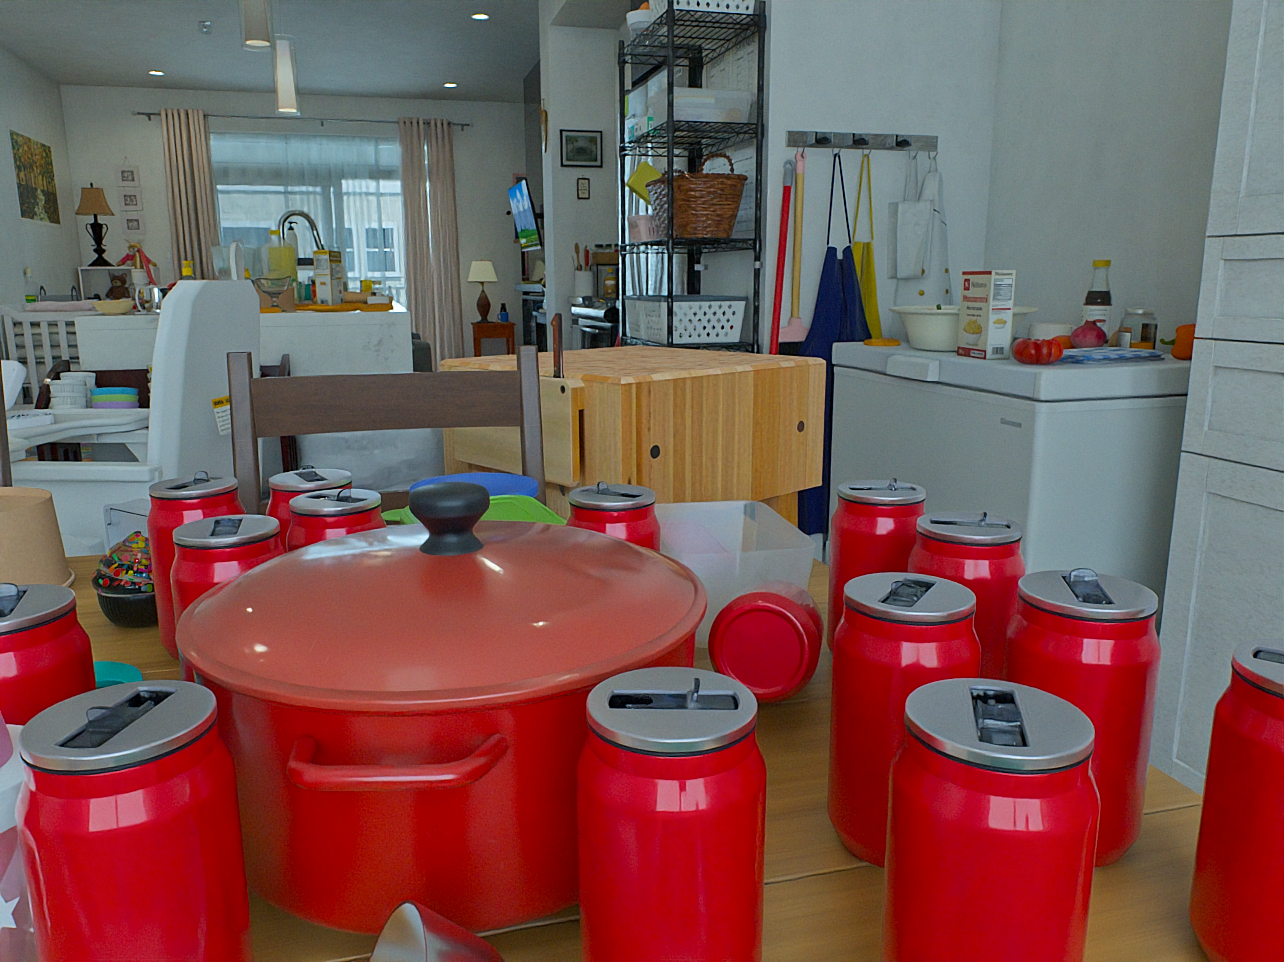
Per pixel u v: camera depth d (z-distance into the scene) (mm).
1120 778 425
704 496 1679
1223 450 1617
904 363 2248
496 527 516
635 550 488
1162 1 2226
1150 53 2268
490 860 370
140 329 2906
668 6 2530
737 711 317
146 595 739
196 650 391
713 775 304
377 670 357
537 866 379
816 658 554
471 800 362
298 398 1230
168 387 1456
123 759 294
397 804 360
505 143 9539
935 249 2763
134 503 902
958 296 2927
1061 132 2570
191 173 8696
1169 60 2217
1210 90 2116
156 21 6430
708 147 3127
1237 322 1576
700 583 474
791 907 414
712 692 334
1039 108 2647
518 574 429
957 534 535
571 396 1557
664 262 3549
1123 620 413
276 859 382
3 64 7107
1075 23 2496
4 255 6883
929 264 2774
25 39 6878
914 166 2803
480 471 1843
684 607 433
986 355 2072
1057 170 2594
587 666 371
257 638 382
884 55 2711
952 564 537
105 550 1491
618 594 419
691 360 1826
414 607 394
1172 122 2220
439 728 353
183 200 8714
